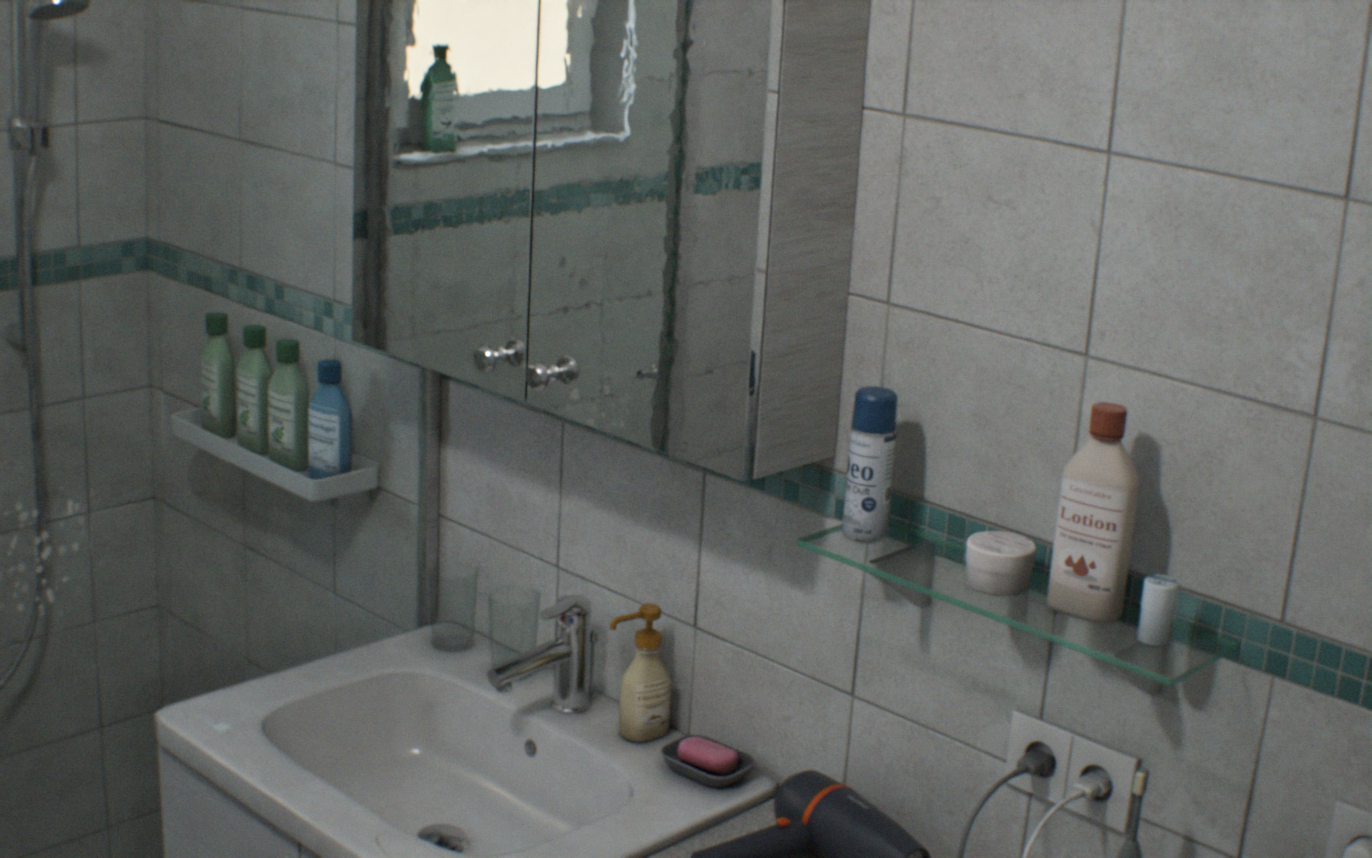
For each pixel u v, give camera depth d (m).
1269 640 1.754
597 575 2.428
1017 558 1.849
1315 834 1.751
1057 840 1.976
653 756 2.292
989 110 1.876
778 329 1.977
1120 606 1.809
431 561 2.656
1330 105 1.615
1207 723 1.819
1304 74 1.627
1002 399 1.929
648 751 2.304
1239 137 1.685
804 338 2.012
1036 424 1.904
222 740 2.259
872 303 2.028
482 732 2.444
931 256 1.961
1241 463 1.744
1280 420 1.707
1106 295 1.818
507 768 2.413
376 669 2.484
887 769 2.132
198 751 2.244
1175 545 1.812
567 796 2.336
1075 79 1.798
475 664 2.518
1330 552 1.693
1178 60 1.715
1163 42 1.722
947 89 1.907
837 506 2.116
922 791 2.100
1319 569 1.704
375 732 2.478
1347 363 1.649
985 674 2.008
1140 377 1.807
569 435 2.418
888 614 2.090
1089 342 1.844
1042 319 1.876
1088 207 1.814
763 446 2.007
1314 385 1.676
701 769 2.253
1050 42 1.810
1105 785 1.902
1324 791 1.737
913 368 2.004
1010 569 1.851
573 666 2.375
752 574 2.230
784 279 1.964
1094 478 1.772
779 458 2.032
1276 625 1.747
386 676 2.482
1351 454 1.662
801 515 2.158
